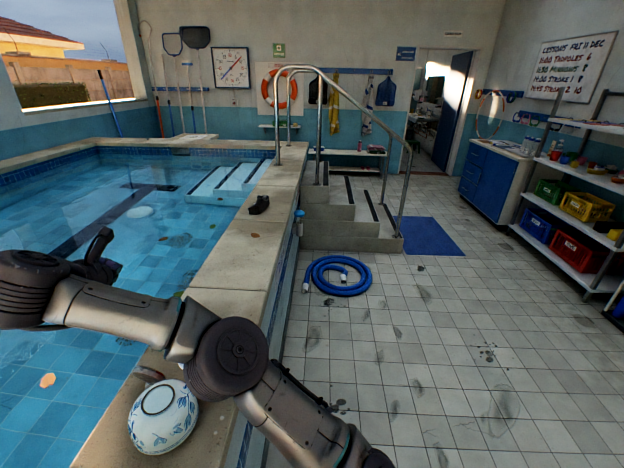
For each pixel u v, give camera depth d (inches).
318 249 110.10
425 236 121.54
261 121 193.06
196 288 39.11
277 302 55.59
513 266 102.85
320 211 102.51
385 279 94.82
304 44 170.65
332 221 104.13
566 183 106.30
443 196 165.87
